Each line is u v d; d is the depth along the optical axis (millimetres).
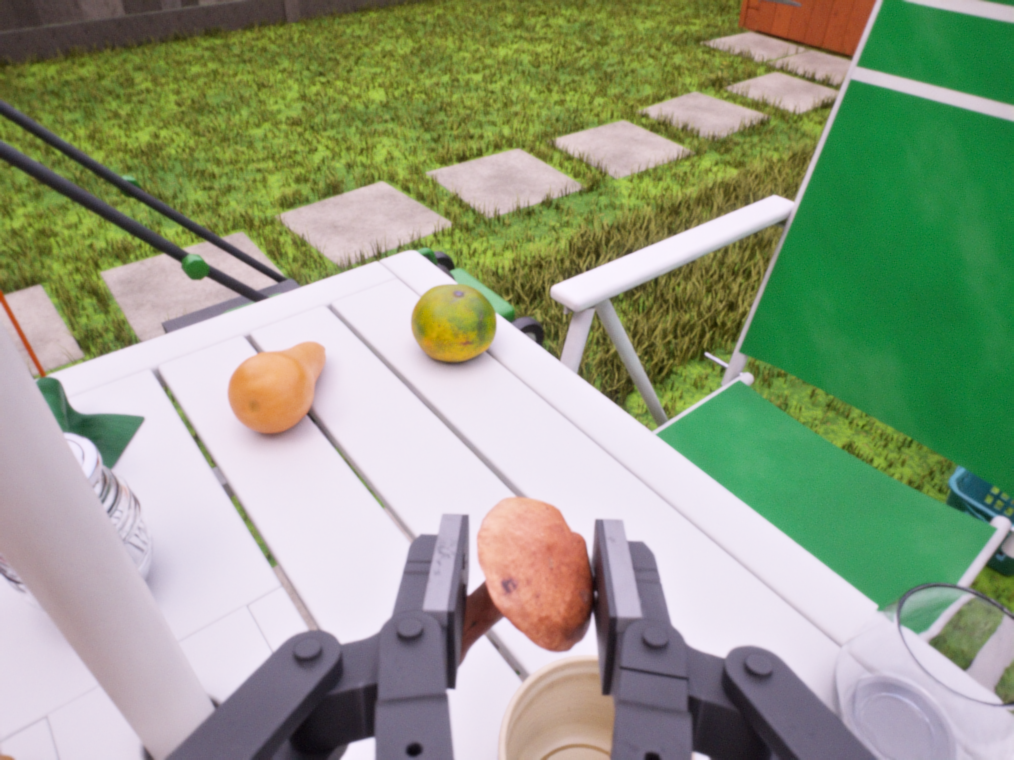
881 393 1056
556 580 163
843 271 1050
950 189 933
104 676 329
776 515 956
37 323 1923
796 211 1057
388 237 2315
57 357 1813
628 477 566
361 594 481
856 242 1028
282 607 473
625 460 580
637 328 1908
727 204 2413
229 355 677
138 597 319
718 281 2127
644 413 1694
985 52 872
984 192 907
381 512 535
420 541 172
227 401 627
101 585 295
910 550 912
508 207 2492
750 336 1159
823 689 436
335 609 472
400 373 665
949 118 914
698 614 474
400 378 670
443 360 661
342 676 133
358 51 3896
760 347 1159
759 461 1035
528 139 2894
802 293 1097
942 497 1508
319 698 127
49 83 3366
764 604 481
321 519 529
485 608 173
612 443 594
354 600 478
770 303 1125
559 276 2067
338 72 3579
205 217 2373
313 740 133
